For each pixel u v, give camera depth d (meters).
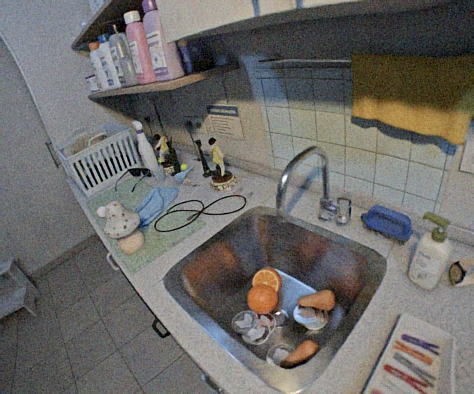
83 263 2.159
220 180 1.025
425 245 0.448
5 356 1.409
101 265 2.101
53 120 1.428
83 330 1.524
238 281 0.882
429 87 0.426
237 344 0.492
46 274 2.093
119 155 1.306
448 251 0.415
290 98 0.790
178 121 1.405
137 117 1.830
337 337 0.456
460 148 0.476
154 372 1.234
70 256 2.256
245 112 0.986
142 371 1.243
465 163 0.475
